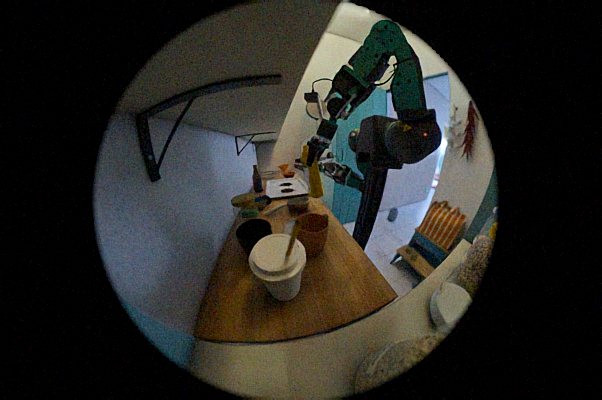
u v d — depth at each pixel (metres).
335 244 0.336
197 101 0.121
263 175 1.070
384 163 0.292
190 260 0.187
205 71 0.068
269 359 0.093
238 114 0.230
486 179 0.295
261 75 0.100
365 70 0.144
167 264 0.128
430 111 0.129
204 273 0.220
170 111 0.114
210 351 0.087
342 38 0.740
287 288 0.166
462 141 0.433
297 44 0.057
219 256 0.300
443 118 1.364
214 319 0.148
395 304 0.142
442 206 0.627
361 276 0.231
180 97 0.089
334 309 0.175
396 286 0.773
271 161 1.314
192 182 0.232
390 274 0.900
